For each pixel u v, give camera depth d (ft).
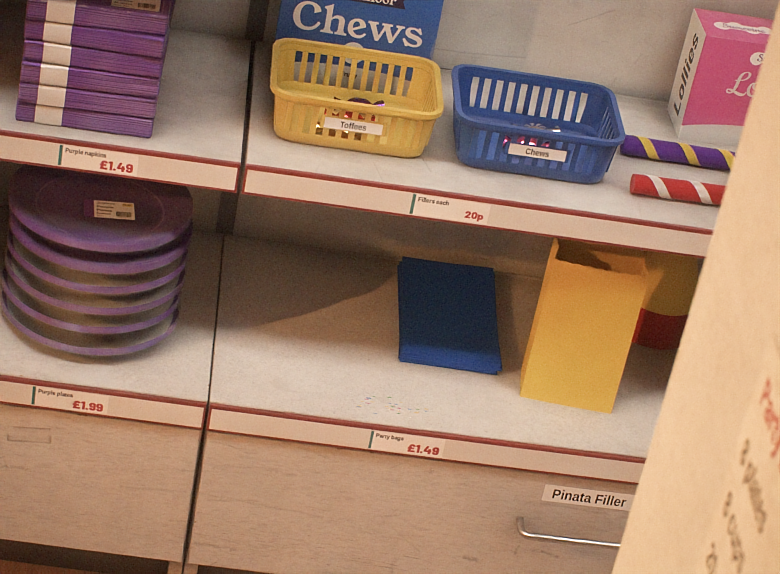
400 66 8.491
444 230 9.322
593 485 8.439
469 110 8.479
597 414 8.580
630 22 8.790
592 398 8.567
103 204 8.196
